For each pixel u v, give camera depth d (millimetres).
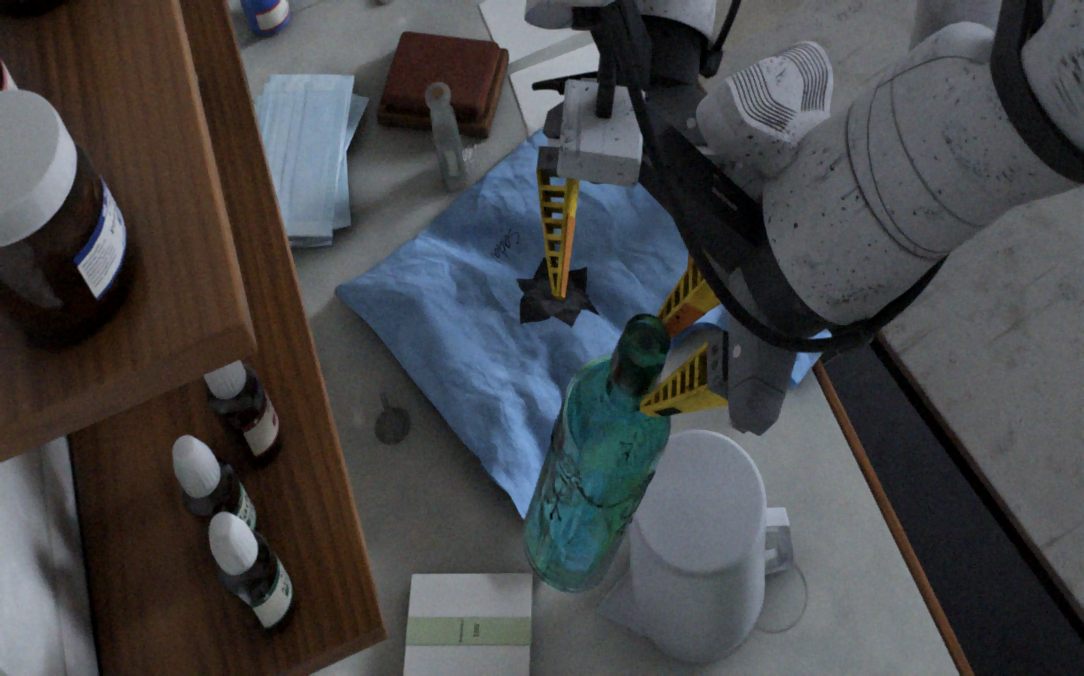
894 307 567
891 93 510
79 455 802
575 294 1221
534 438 1137
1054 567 1100
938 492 1678
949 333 1219
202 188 536
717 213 558
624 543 1105
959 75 477
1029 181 480
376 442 1179
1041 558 1113
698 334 1197
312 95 1356
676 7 728
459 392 1137
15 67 583
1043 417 1167
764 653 1045
